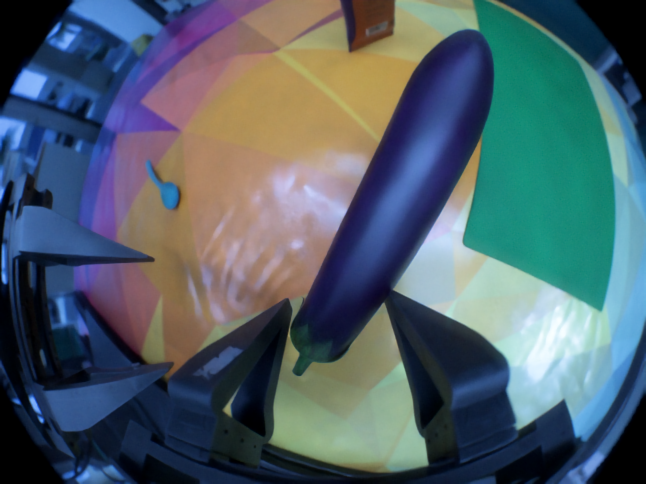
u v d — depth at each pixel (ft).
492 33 0.544
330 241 0.720
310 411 0.726
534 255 0.561
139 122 0.989
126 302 0.962
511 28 0.497
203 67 0.880
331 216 0.720
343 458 0.694
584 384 0.410
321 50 0.738
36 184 1.188
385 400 0.671
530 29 0.444
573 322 0.496
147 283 0.906
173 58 0.971
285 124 0.759
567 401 0.440
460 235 0.636
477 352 0.167
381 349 0.681
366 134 0.700
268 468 0.625
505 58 0.546
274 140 0.766
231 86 0.823
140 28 2.456
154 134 0.932
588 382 0.398
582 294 0.482
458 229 0.637
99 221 1.066
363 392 0.688
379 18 0.512
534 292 0.564
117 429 0.551
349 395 0.698
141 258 0.229
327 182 0.724
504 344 0.586
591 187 0.462
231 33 0.859
